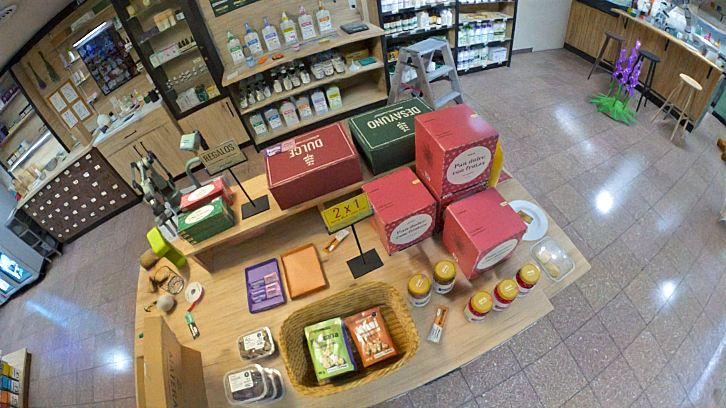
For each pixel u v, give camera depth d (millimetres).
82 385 1324
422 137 784
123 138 2023
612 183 1913
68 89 1679
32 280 2033
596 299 1395
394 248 915
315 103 2698
